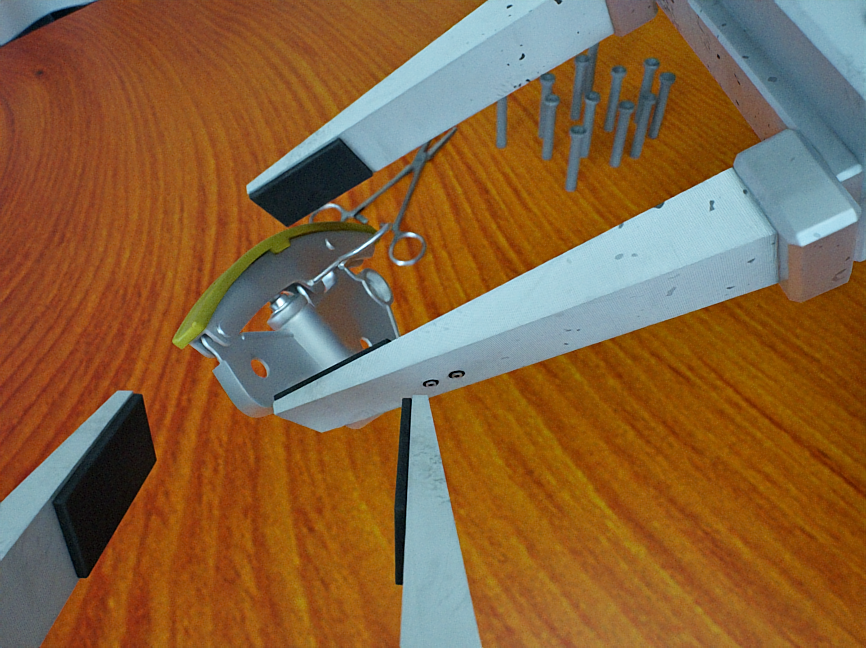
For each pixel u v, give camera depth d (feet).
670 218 0.384
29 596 0.306
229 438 1.338
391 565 1.170
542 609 1.108
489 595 1.128
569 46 0.545
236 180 1.771
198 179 1.786
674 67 1.894
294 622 1.128
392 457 1.286
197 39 2.182
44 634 0.318
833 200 0.332
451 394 1.354
